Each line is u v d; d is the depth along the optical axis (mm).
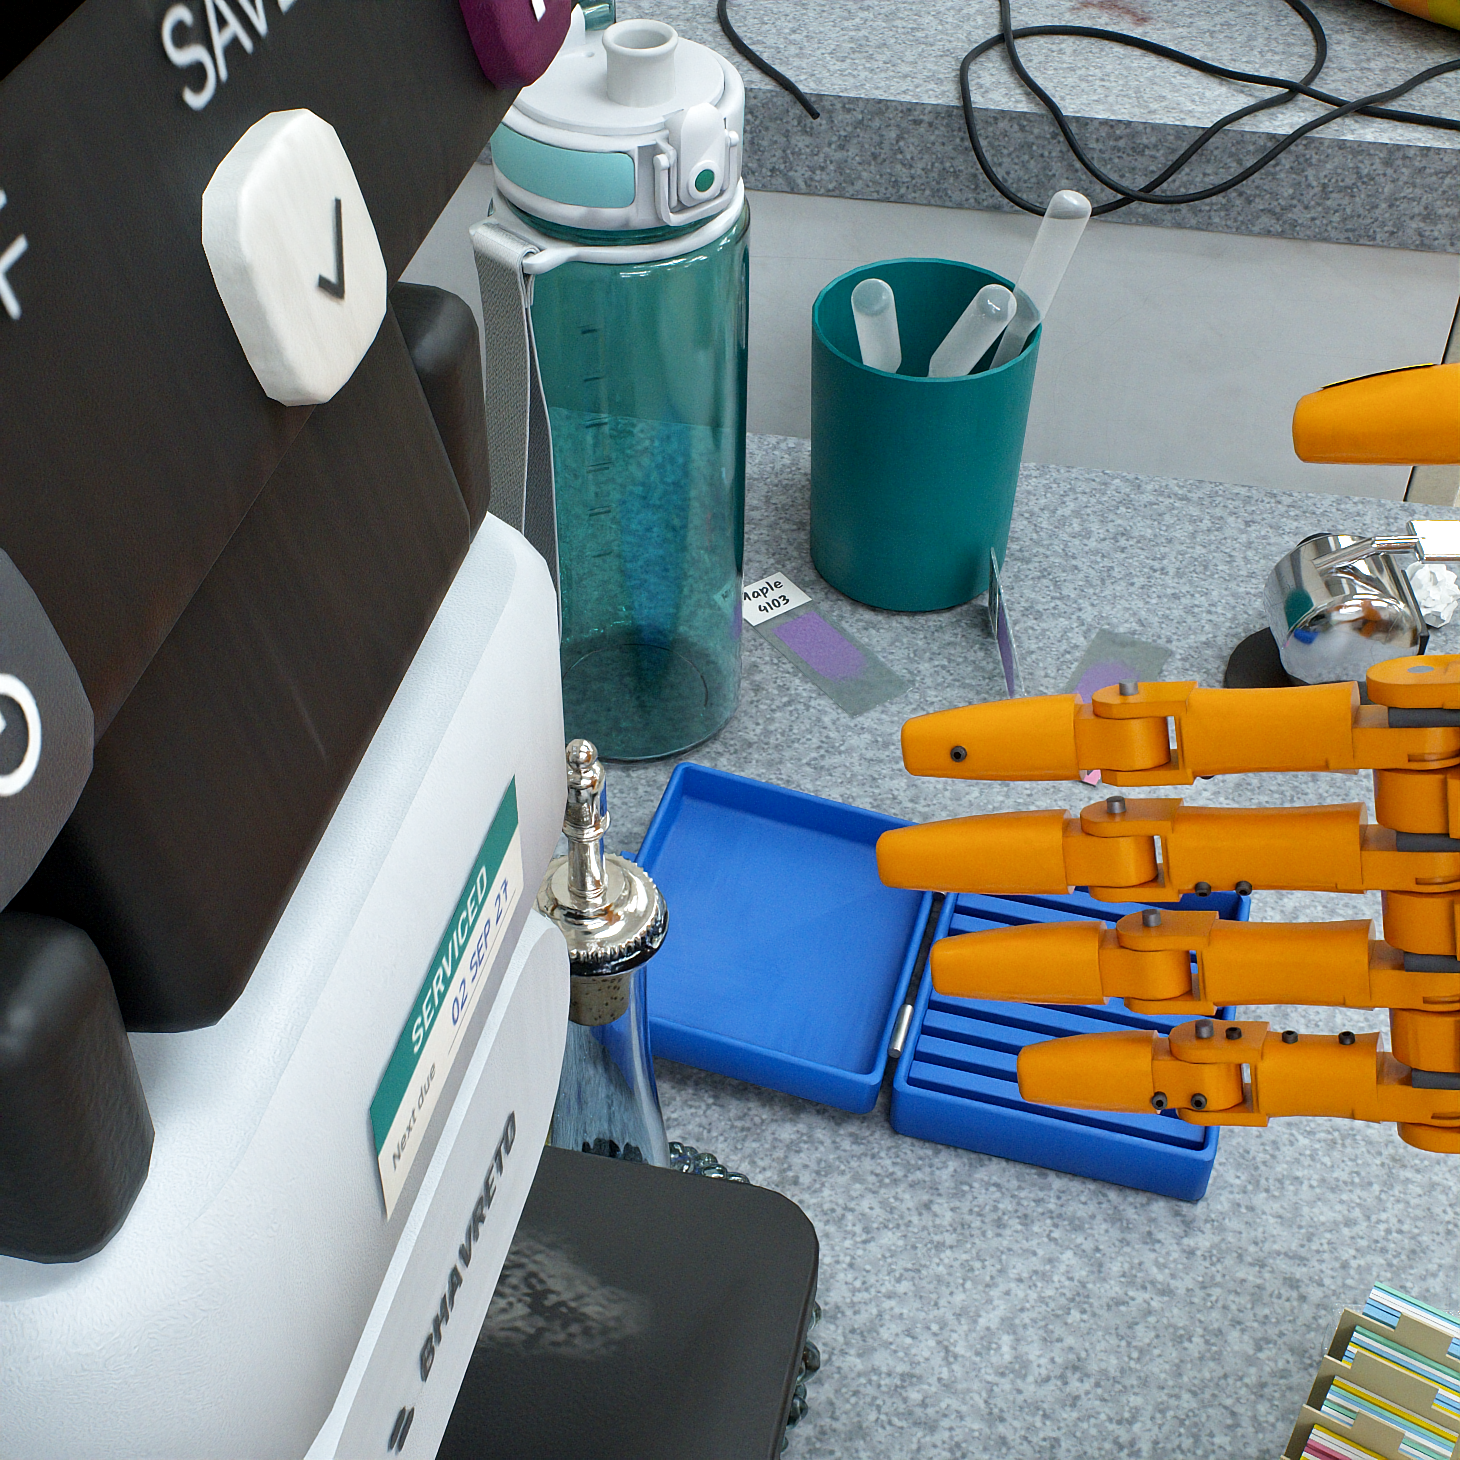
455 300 175
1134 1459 514
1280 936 345
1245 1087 363
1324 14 829
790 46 804
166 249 117
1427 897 330
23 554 105
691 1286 335
